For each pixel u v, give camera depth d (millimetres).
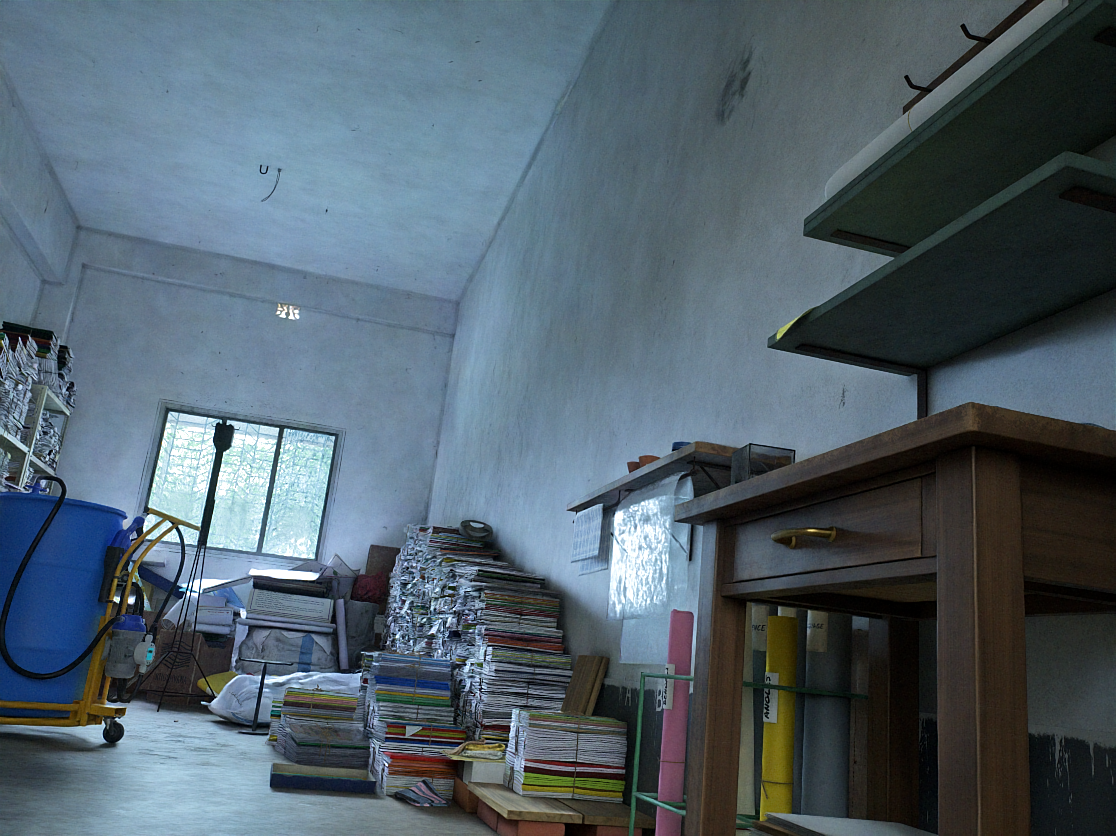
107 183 7136
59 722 3549
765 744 1647
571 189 4921
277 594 6754
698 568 2566
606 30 4756
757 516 1413
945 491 987
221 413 7990
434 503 8081
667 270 3230
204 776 3048
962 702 911
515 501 4959
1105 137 1395
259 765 3459
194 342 8067
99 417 7720
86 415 7696
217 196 7157
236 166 6672
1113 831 1197
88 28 5299
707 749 1427
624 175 3967
